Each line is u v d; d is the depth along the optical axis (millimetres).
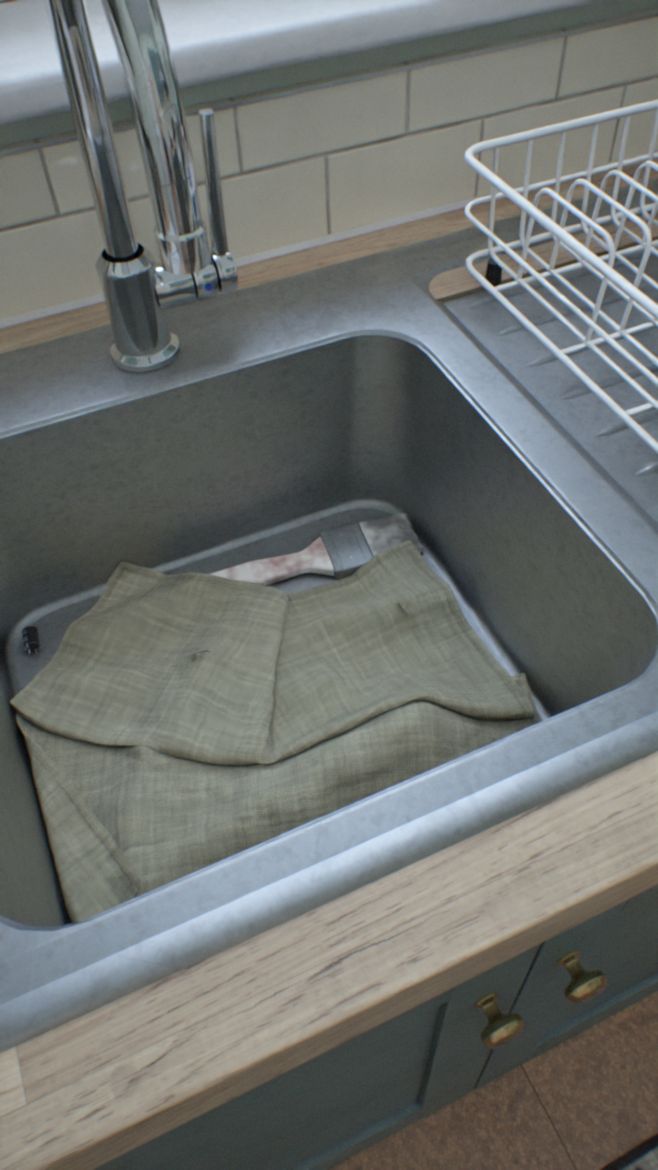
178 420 669
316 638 699
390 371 705
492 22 683
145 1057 359
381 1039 642
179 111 375
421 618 700
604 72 776
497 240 640
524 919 390
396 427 739
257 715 638
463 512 687
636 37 765
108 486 683
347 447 758
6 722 617
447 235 770
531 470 579
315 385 701
